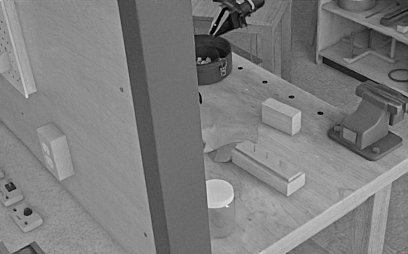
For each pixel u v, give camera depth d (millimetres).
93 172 1430
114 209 1415
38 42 1376
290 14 2574
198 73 2012
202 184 1212
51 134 1494
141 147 1145
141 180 1211
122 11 987
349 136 1695
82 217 1578
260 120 1860
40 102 1546
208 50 2143
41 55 1395
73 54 1234
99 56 1133
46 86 1455
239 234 1491
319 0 3364
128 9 968
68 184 1638
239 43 3857
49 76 1408
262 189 1613
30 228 1550
